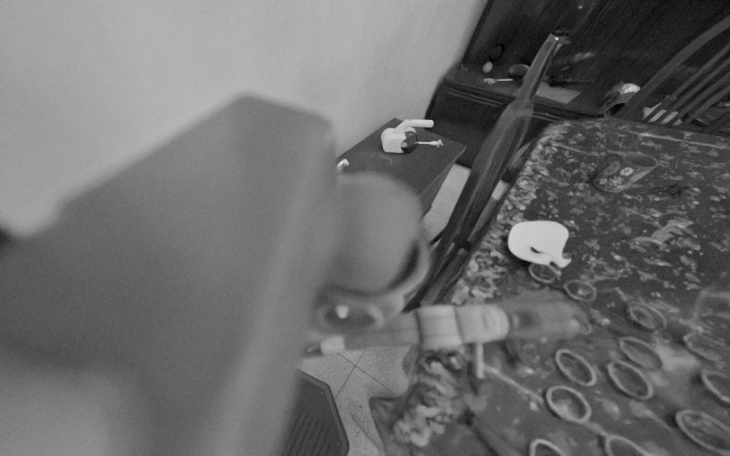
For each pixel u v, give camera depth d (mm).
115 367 96
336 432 886
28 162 524
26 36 456
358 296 212
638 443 475
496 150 563
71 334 102
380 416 511
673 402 517
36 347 99
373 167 1289
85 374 93
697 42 1142
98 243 127
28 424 59
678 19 1609
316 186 168
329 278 198
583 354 556
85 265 120
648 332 594
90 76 525
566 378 526
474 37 2012
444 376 511
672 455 470
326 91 1060
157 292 114
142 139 641
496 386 508
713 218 808
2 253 121
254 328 108
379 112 1513
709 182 903
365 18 1021
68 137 545
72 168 573
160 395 91
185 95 663
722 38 1592
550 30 1823
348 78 1127
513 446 456
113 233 131
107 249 125
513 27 1893
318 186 171
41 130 514
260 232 137
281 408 132
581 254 713
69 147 553
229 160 171
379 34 1138
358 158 1326
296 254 136
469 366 526
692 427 496
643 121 1284
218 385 94
